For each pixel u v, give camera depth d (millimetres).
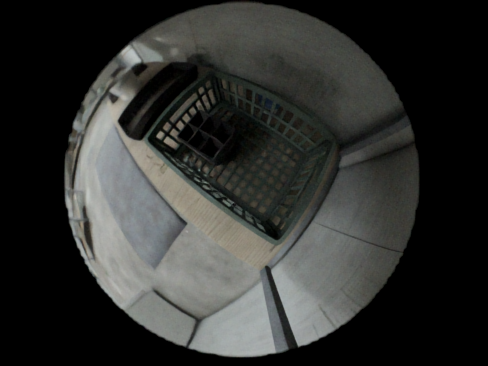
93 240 608
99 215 655
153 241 632
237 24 206
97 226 639
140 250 621
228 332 279
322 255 379
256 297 476
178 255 626
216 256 626
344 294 147
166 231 641
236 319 378
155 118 503
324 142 328
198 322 502
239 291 591
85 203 672
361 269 166
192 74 482
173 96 505
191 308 560
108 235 632
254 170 477
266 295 273
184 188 474
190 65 461
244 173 469
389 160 244
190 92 323
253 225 271
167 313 411
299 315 202
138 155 497
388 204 195
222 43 353
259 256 437
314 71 288
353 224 330
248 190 469
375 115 219
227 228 454
